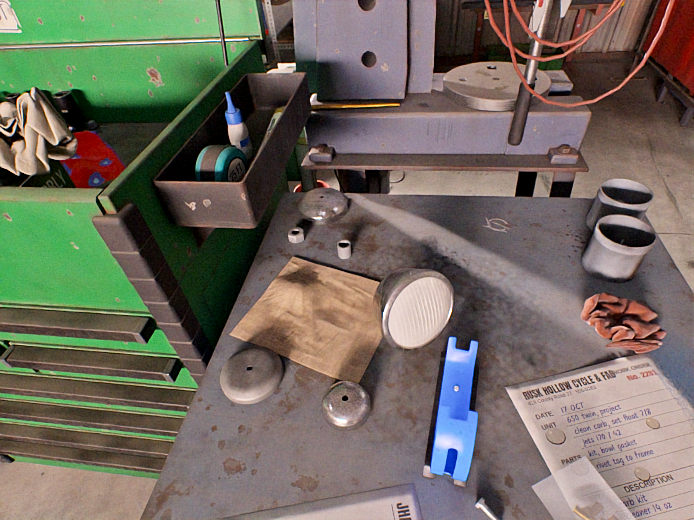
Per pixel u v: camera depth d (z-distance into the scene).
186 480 0.482
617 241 0.690
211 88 0.647
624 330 0.553
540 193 2.332
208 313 0.668
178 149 0.562
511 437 0.492
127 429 0.832
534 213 0.796
